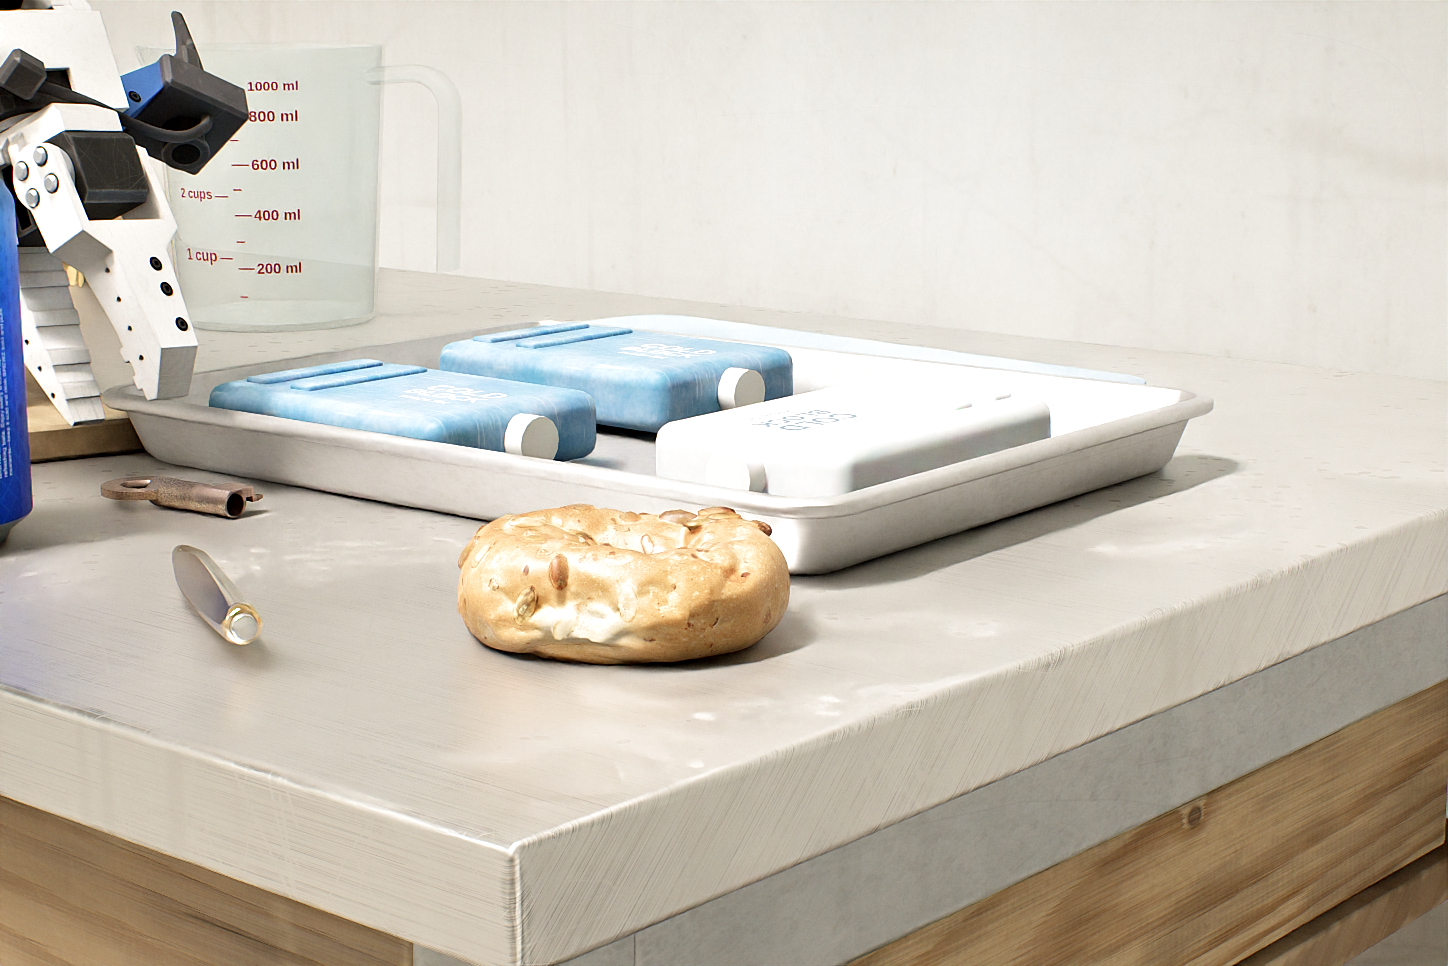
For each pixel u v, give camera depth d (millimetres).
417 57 1474
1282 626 747
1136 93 1164
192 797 582
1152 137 1162
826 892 645
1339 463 897
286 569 749
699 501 733
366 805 542
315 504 839
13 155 835
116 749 599
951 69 1230
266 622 688
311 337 1218
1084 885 822
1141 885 850
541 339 991
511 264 1450
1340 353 1117
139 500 847
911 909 675
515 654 655
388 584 730
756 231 1326
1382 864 989
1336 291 1114
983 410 839
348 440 823
